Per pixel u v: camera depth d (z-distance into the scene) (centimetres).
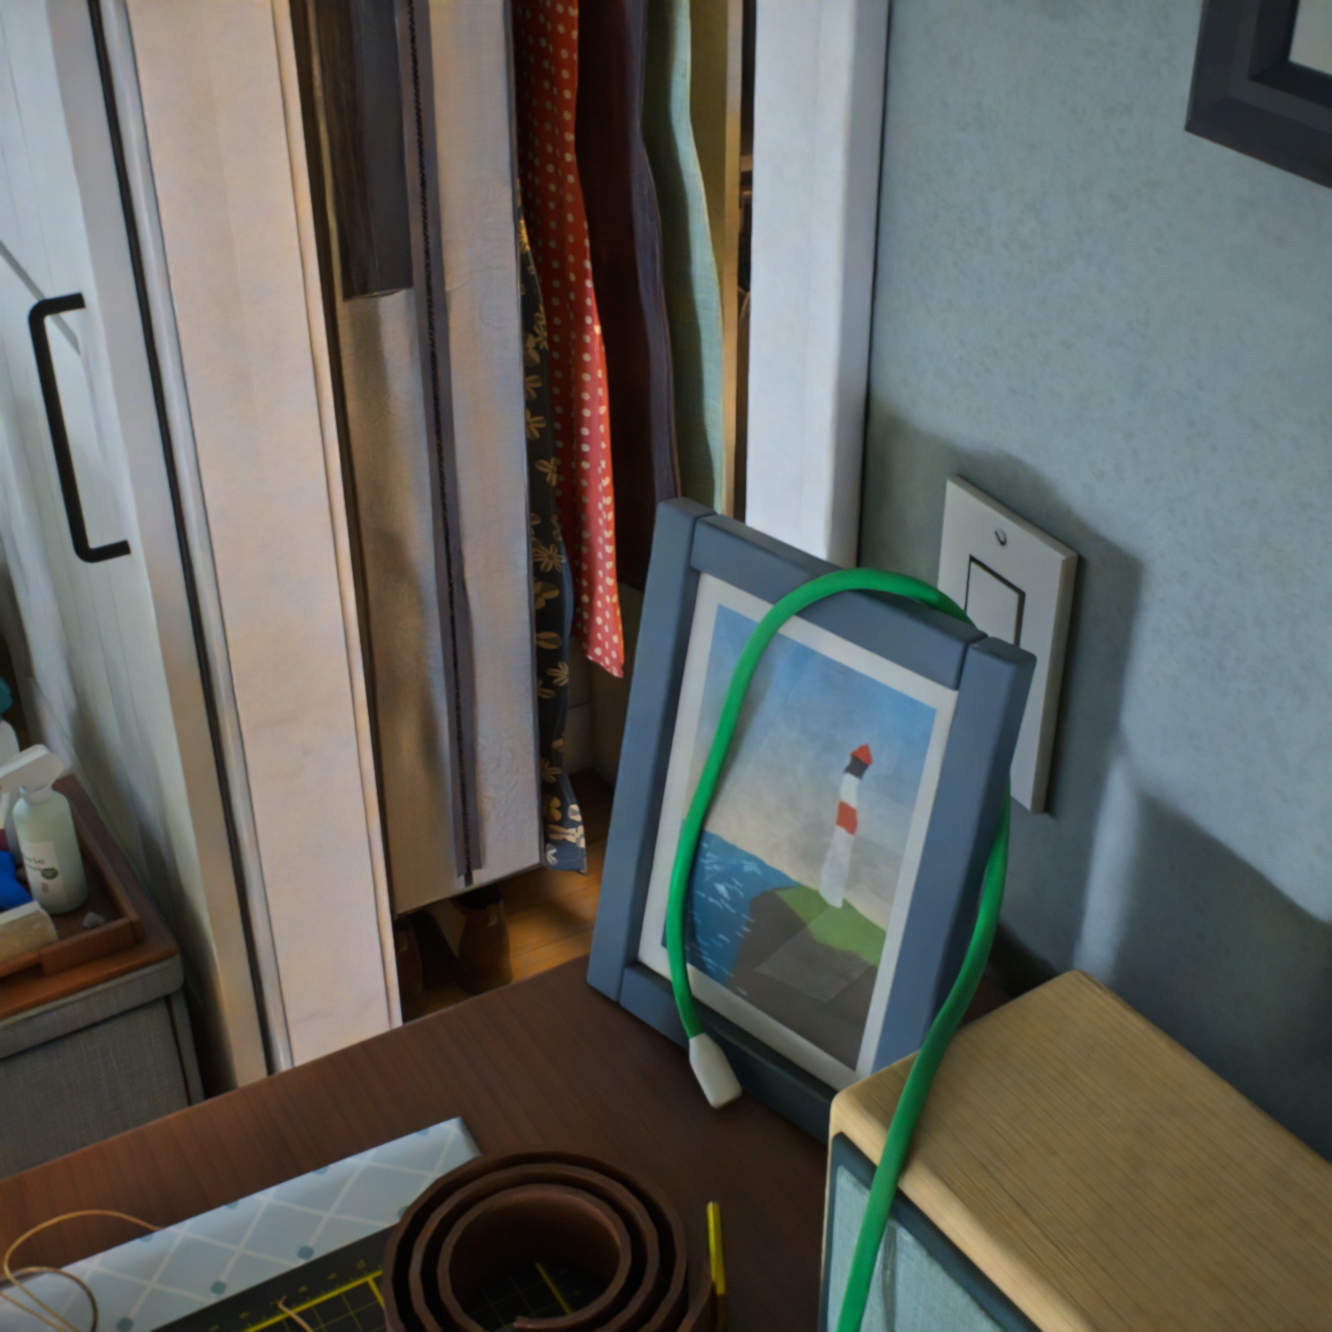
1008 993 78.7
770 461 81.0
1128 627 65.2
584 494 218.7
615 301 217.3
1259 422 57.1
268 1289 61.5
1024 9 61.0
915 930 61.5
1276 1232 49.2
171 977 211.5
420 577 204.3
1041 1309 47.6
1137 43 57.1
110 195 164.4
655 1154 66.6
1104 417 63.2
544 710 229.6
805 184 72.6
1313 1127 64.1
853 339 73.4
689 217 211.0
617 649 223.0
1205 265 57.2
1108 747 68.1
